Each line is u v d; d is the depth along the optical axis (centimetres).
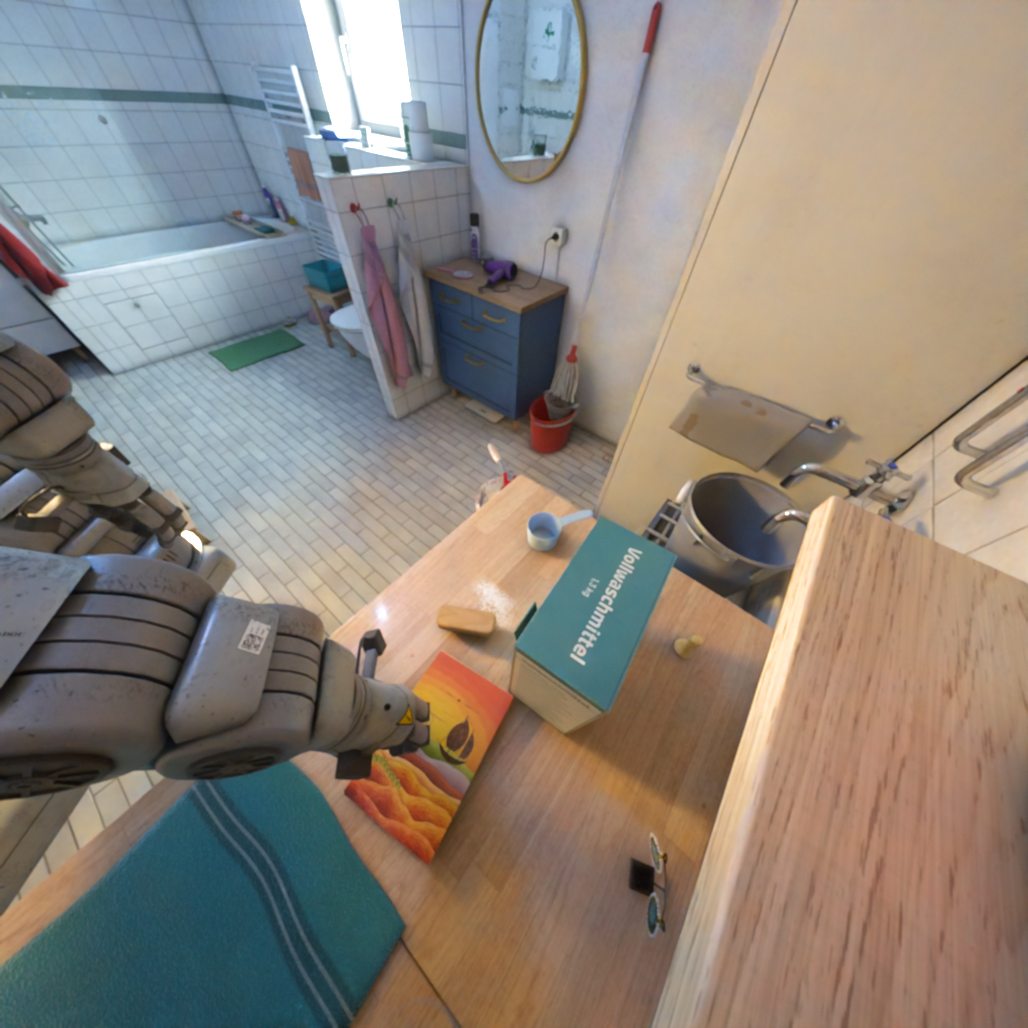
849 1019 9.1
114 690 14.0
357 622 54.4
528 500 72.5
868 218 56.7
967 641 16.0
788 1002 9.2
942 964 9.8
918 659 15.3
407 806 39.6
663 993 10.2
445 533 173.8
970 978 9.7
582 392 216.1
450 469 202.4
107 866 36.7
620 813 41.8
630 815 41.7
